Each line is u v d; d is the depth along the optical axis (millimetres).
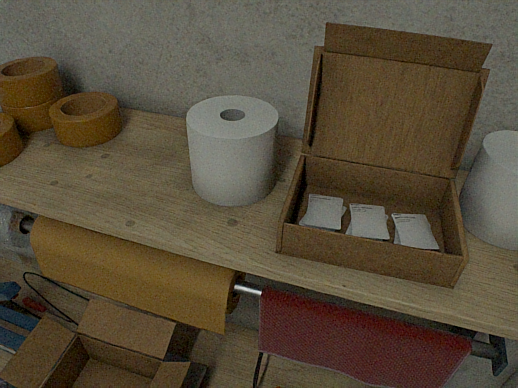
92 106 675
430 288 424
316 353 713
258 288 666
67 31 674
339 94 483
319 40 556
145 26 624
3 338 950
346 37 438
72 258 709
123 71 690
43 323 816
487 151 450
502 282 431
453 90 448
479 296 416
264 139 474
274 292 659
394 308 418
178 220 498
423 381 668
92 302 871
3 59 759
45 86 630
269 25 564
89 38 669
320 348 699
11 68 654
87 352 890
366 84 470
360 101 481
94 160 596
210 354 1009
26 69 673
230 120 522
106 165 587
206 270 650
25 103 624
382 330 616
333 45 452
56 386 794
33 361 763
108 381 867
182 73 657
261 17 561
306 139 522
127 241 691
